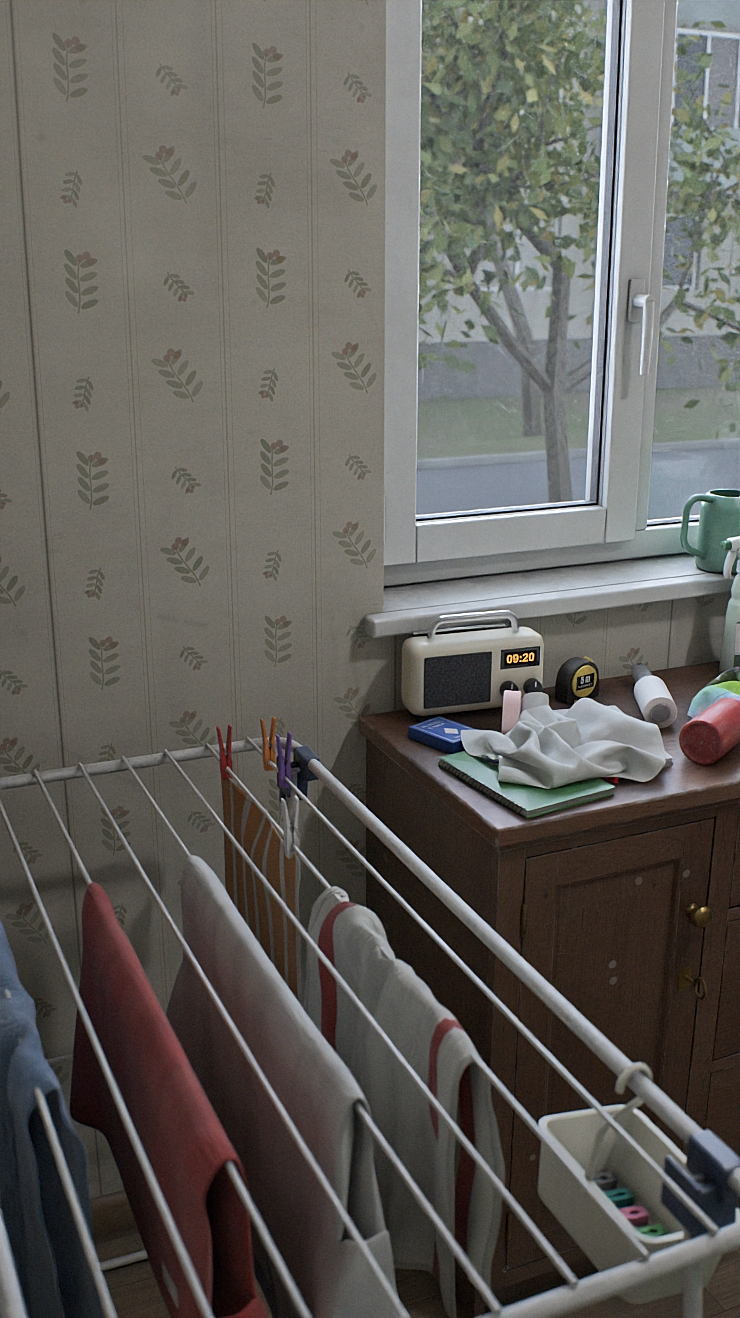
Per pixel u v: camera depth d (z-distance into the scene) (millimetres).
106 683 1871
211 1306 1129
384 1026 1245
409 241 1969
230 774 1688
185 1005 1466
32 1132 1147
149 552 1841
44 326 1694
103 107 1644
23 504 1749
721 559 2237
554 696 2125
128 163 1677
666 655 2276
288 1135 1166
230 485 1861
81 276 1694
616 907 1796
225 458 1847
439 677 1977
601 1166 1220
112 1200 2121
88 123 1642
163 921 2021
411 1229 1267
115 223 1692
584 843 1736
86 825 1922
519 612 2078
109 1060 1294
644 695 2007
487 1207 1151
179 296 1754
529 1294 2010
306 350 1849
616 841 1759
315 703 2019
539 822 1675
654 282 2190
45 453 1742
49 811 1892
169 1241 1107
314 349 1854
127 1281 2032
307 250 1807
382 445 1940
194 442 1822
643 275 2152
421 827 1901
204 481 1844
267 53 1707
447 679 1983
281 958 1596
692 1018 1922
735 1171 971
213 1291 1120
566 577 2226
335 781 1676
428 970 1943
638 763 1804
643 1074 1092
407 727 1991
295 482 1901
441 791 1788
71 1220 1143
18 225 1644
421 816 1896
